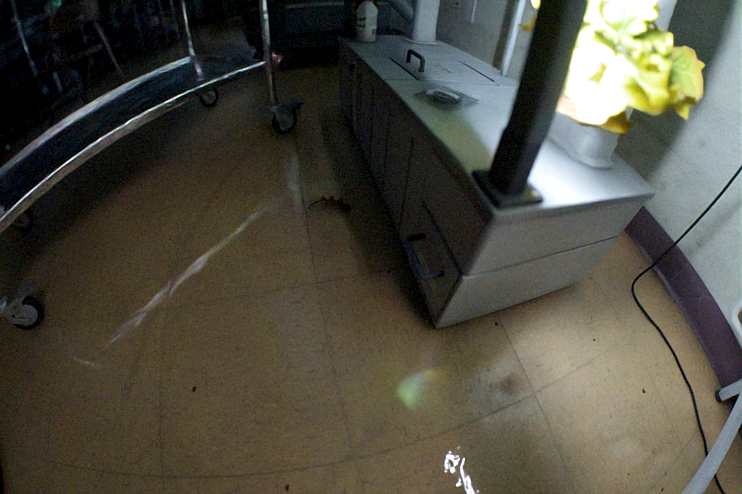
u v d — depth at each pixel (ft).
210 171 2.372
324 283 1.691
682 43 1.086
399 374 1.369
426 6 2.150
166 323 1.417
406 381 1.347
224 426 1.115
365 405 1.259
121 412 1.030
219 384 1.246
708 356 1.313
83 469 0.747
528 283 1.386
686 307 1.593
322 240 1.904
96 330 1.295
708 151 1.217
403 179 1.587
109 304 1.428
